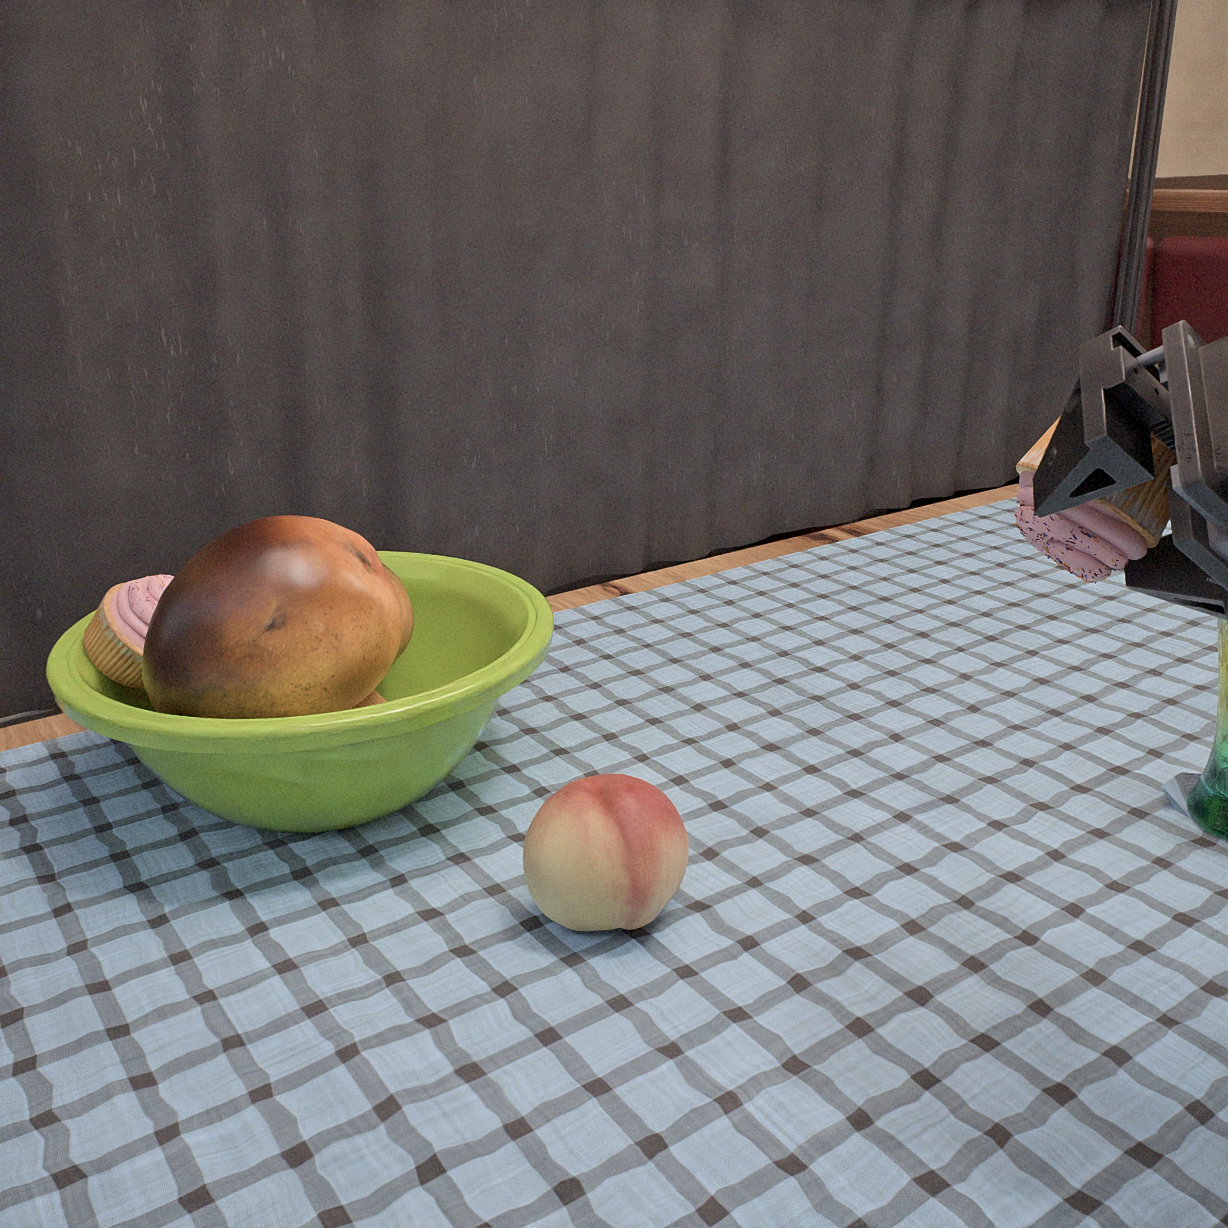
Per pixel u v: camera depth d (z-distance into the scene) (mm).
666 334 1132
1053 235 1394
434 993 585
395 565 876
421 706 641
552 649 992
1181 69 2359
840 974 594
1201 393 413
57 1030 565
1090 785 765
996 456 1438
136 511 899
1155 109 1385
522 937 626
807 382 1248
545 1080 529
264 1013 574
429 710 643
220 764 654
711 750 819
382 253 952
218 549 647
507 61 971
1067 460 439
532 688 919
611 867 593
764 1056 541
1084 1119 503
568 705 890
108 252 838
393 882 676
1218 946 609
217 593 627
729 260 1152
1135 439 429
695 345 1141
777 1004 574
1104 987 581
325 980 594
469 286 1008
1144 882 664
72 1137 502
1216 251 1454
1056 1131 497
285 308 921
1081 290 1453
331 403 959
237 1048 551
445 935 629
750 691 908
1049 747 813
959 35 1233
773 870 679
